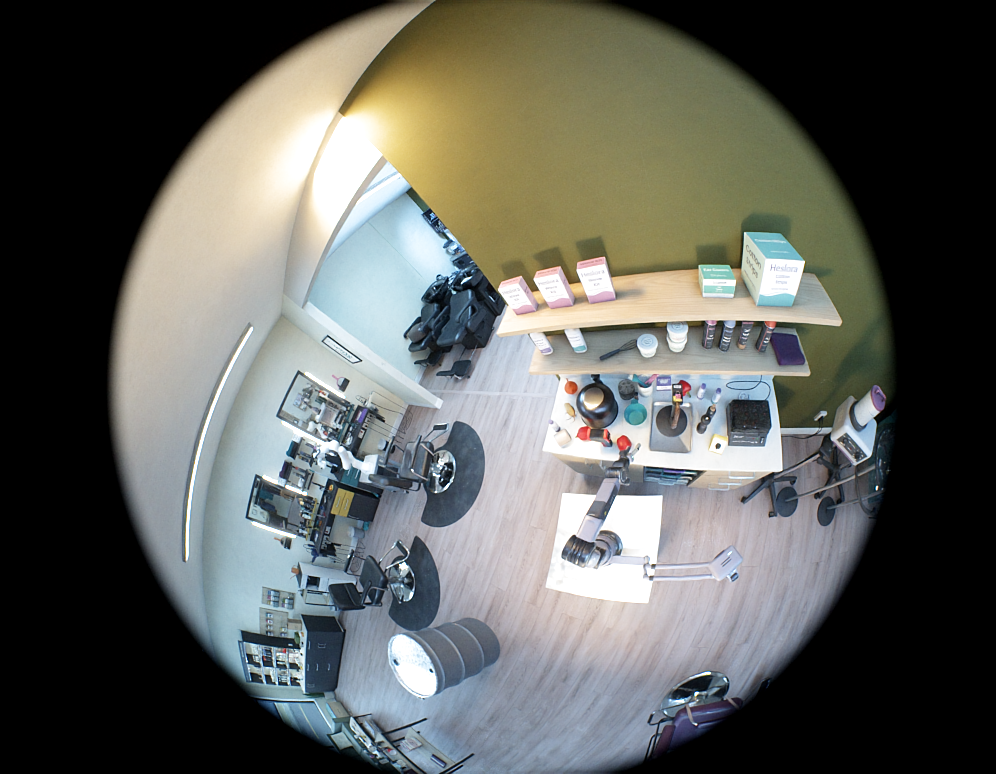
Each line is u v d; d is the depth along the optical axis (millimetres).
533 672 1066
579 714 580
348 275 3088
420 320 4260
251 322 1202
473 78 254
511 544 1960
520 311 932
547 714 672
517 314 954
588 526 550
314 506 2547
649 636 885
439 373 3412
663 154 320
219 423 1315
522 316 936
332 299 2926
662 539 1313
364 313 3416
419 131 425
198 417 702
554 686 895
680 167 326
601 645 1023
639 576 810
